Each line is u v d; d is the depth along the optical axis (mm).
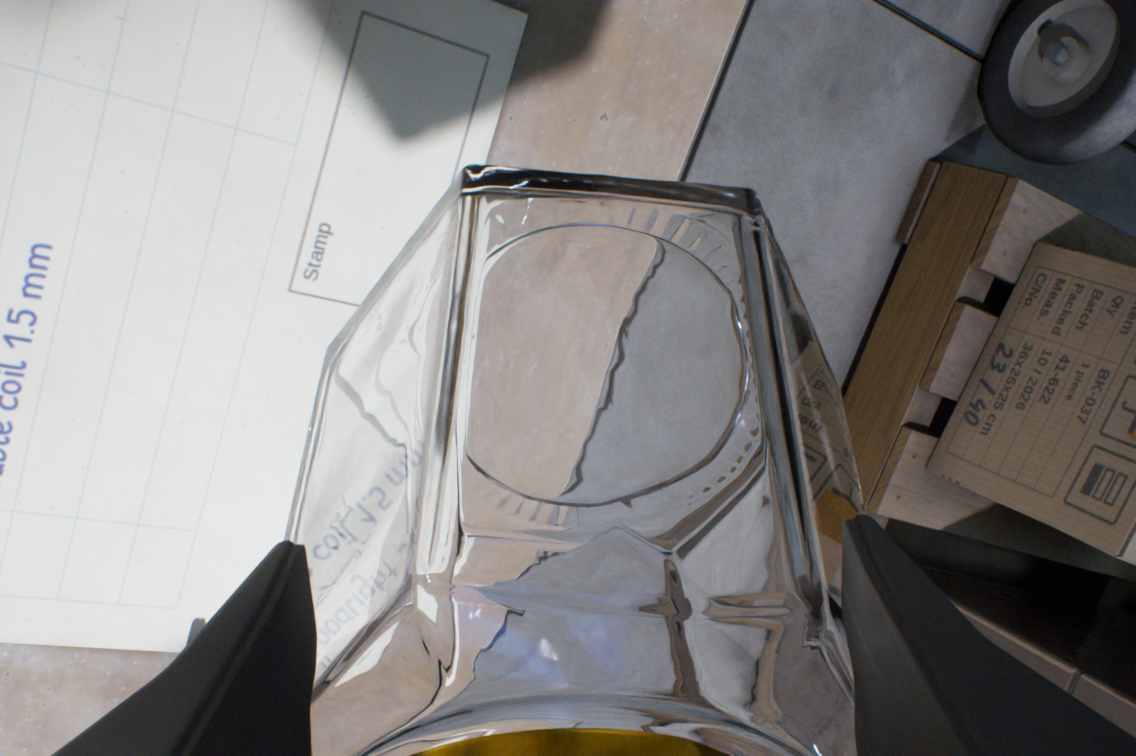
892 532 1707
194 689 124
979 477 1470
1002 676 117
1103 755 106
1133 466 1344
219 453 299
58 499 285
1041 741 108
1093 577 1823
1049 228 1491
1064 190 1667
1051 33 1478
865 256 1548
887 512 1524
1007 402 1467
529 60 305
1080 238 1521
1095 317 1412
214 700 123
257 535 311
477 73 297
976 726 110
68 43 256
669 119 328
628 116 322
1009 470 1446
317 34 278
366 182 294
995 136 1498
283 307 295
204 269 283
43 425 278
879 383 1544
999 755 107
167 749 115
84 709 308
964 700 114
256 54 273
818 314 1544
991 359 1494
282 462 307
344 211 294
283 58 276
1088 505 1371
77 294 273
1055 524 1393
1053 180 1652
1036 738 108
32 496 282
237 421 299
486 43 296
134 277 277
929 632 124
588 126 318
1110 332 1396
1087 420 1395
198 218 279
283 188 285
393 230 301
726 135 1398
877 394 1544
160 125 269
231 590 313
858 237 1533
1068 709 112
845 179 1494
